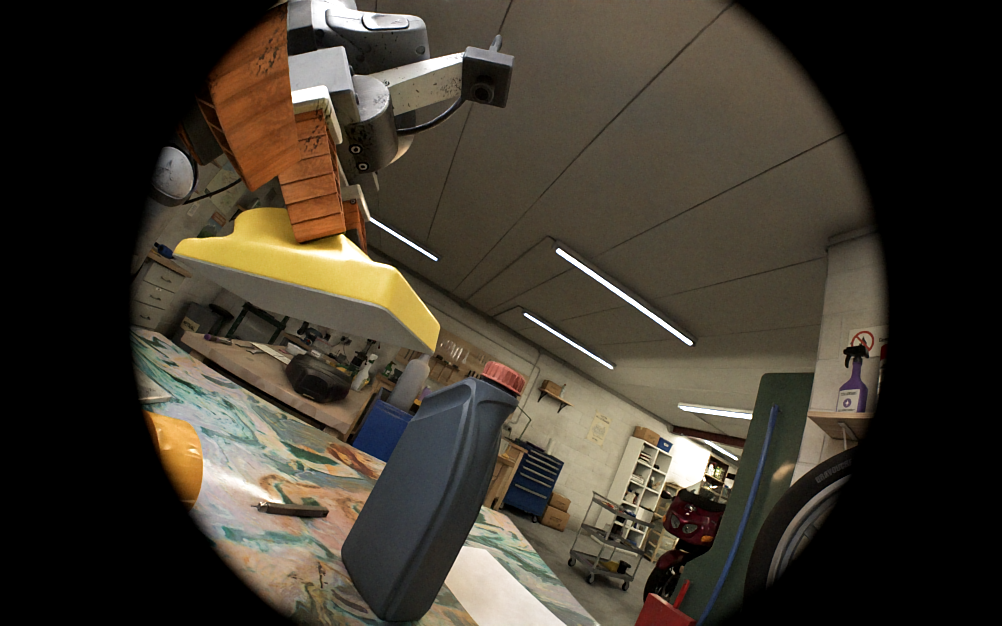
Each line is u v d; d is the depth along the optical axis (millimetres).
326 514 526
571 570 3274
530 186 2043
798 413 1178
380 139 197
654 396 4981
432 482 410
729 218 1536
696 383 3685
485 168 2085
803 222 1328
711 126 1193
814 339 1969
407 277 4927
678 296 2345
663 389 4460
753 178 1291
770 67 892
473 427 439
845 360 930
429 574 382
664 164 1460
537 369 5422
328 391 1269
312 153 145
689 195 1542
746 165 1256
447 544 397
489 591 554
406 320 137
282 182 141
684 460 6202
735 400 3578
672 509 3317
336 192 147
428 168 2372
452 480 407
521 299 3905
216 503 378
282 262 127
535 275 3145
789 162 1141
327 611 315
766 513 1081
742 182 1343
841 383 998
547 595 639
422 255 4186
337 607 332
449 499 399
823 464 683
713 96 1089
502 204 2356
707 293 2147
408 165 2454
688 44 983
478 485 430
